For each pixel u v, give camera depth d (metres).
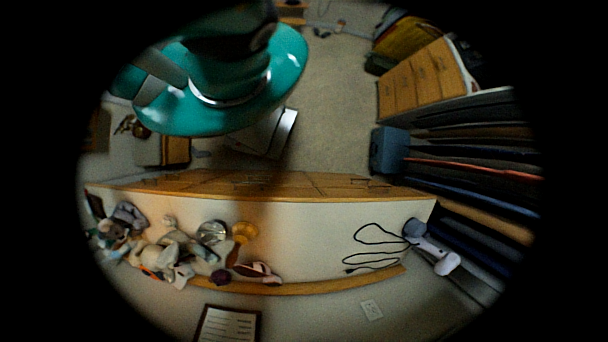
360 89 1.037
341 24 0.532
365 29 0.588
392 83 0.763
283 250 0.385
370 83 1.022
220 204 0.309
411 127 1.057
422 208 0.436
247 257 0.376
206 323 0.161
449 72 0.279
